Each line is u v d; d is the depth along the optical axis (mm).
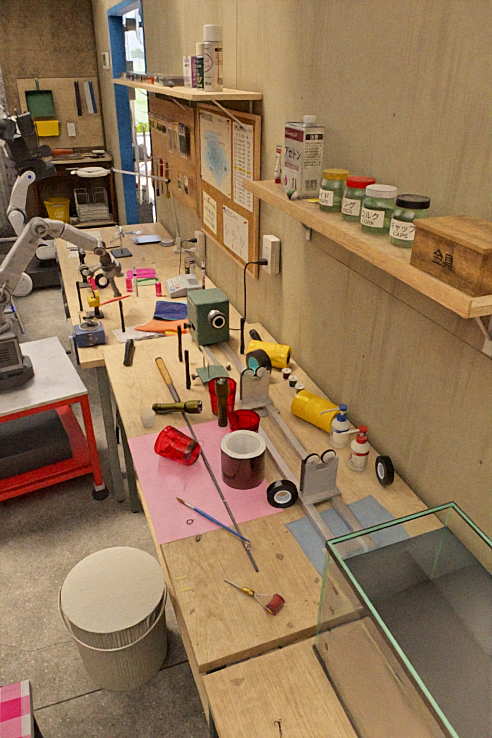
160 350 1918
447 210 1035
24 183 4175
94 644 1516
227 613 1011
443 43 962
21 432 2276
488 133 905
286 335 1905
